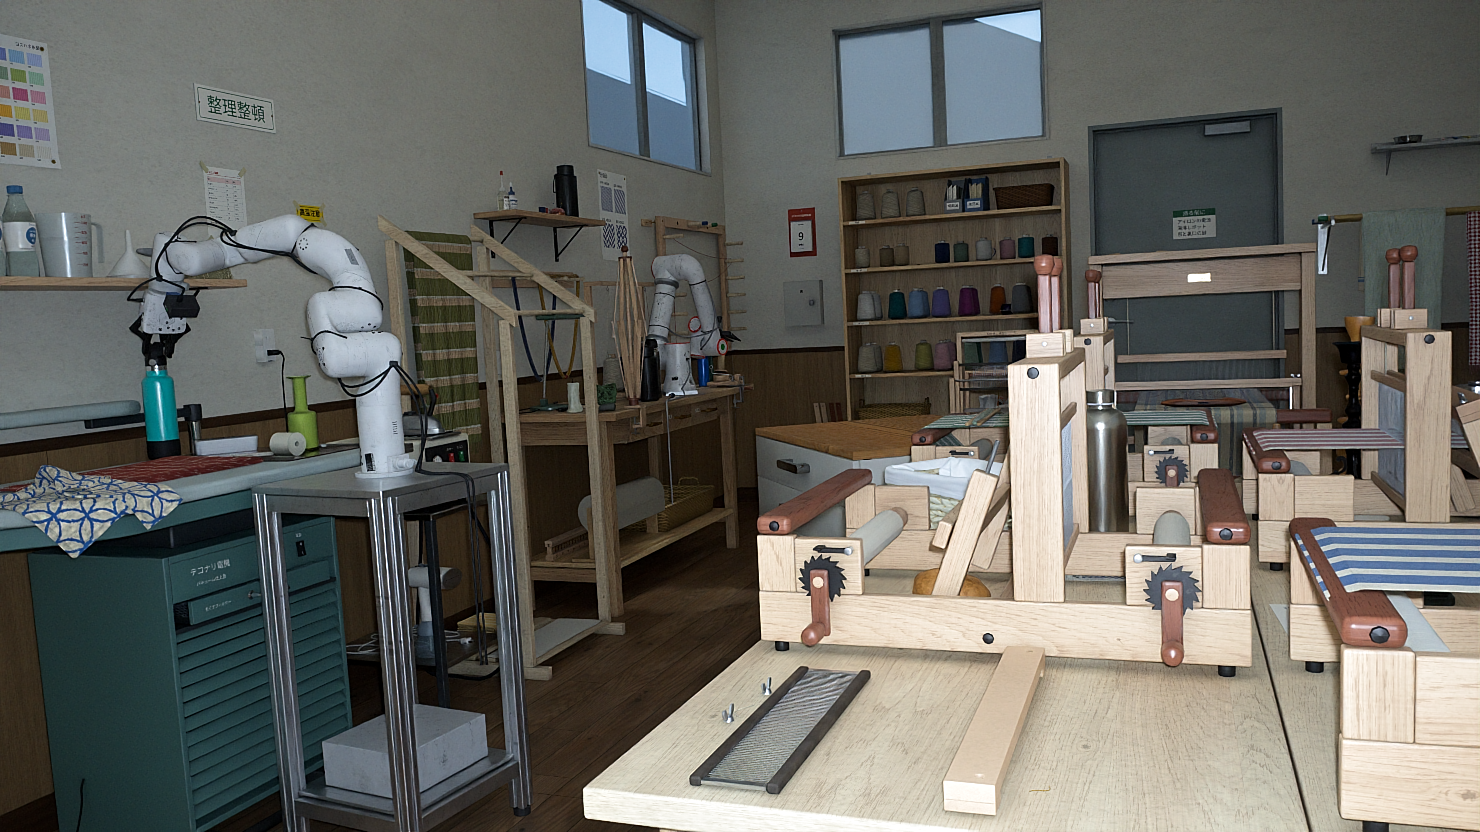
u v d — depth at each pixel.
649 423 4.692
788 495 3.296
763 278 6.804
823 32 6.520
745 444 6.956
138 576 2.355
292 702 2.468
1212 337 6.026
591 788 1.021
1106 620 1.264
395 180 3.935
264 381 3.353
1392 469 1.793
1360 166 5.640
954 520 1.357
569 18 5.097
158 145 3.007
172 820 2.395
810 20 6.540
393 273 3.705
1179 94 5.897
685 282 6.275
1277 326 5.889
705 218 6.558
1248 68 5.770
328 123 3.623
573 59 5.127
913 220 6.147
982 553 1.683
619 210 5.532
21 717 2.622
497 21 4.548
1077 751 1.047
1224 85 5.818
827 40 6.517
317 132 3.576
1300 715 1.105
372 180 3.821
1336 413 5.795
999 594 1.628
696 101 6.587
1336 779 0.956
